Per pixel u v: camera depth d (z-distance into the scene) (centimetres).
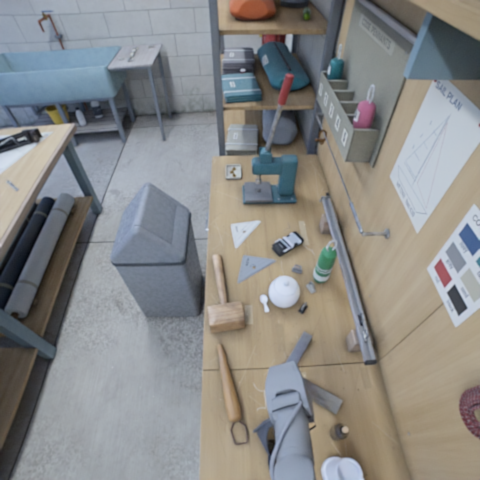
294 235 121.3
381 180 88.1
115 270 218.7
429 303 65.8
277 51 172.8
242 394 87.2
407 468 73.9
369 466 74.5
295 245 119.0
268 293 108.5
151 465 143.1
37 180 160.9
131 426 154.5
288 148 187.3
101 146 320.5
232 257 118.5
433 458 63.4
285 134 180.9
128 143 322.1
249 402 85.7
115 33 287.0
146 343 184.5
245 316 103.1
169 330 189.9
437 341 62.7
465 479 54.4
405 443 74.8
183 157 302.7
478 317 51.0
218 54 125.9
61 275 190.6
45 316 172.2
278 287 99.0
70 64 299.8
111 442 149.4
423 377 67.6
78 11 270.7
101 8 269.7
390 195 83.1
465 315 54.1
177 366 175.6
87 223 248.6
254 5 123.8
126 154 309.1
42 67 300.3
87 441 149.4
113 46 289.8
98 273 217.1
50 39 287.9
